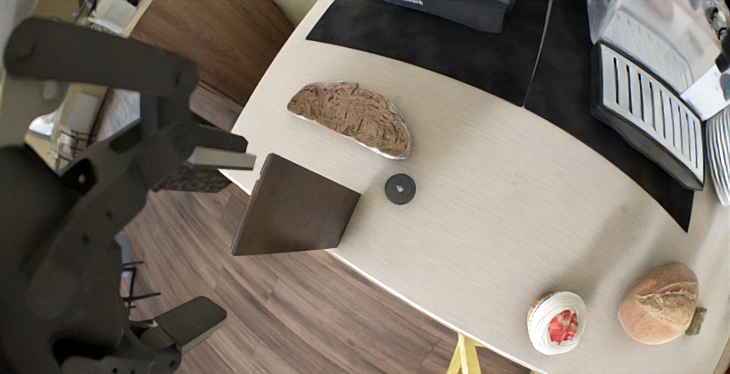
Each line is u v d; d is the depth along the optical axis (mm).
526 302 218
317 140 324
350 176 302
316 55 349
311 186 196
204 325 99
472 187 256
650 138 154
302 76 351
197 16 737
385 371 937
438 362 876
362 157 301
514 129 248
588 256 199
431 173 273
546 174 230
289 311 1121
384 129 286
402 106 294
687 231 128
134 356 50
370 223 287
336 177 308
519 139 245
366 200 292
